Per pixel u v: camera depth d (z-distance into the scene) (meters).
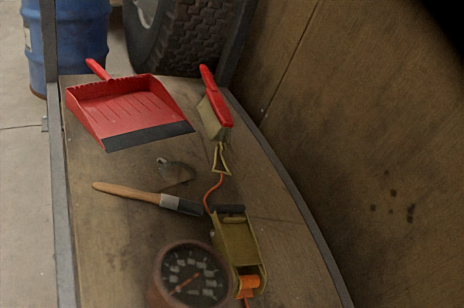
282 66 0.543
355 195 0.435
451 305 0.259
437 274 0.282
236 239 0.422
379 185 0.375
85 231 0.481
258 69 0.634
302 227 0.487
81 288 0.437
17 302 0.601
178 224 0.487
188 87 0.703
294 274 0.442
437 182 0.261
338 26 0.349
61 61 0.779
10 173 0.765
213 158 0.565
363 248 0.433
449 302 0.263
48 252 0.652
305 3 0.399
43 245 0.660
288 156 0.611
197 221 0.490
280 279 0.438
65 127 0.608
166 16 0.600
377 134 0.353
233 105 0.674
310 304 0.417
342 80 0.392
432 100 0.231
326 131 0.473
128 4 0.924
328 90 0.435
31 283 0.619
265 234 0.478
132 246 0.468
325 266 0.449
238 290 0.399
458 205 0.233
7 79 1.016
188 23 0.594
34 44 0.759
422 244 0.306
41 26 0.565
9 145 0.819
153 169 0.546
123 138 0.581
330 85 0.425
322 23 0.382
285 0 0.448
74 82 0.704
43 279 0.623
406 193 0.322
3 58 1.119
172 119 0.618
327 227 0.524
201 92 0.693
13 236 0.672
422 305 0.312
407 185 0.317
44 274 0.628
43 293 0.609
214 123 0.581
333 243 0.512
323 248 0.468
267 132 0.670
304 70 0.480
